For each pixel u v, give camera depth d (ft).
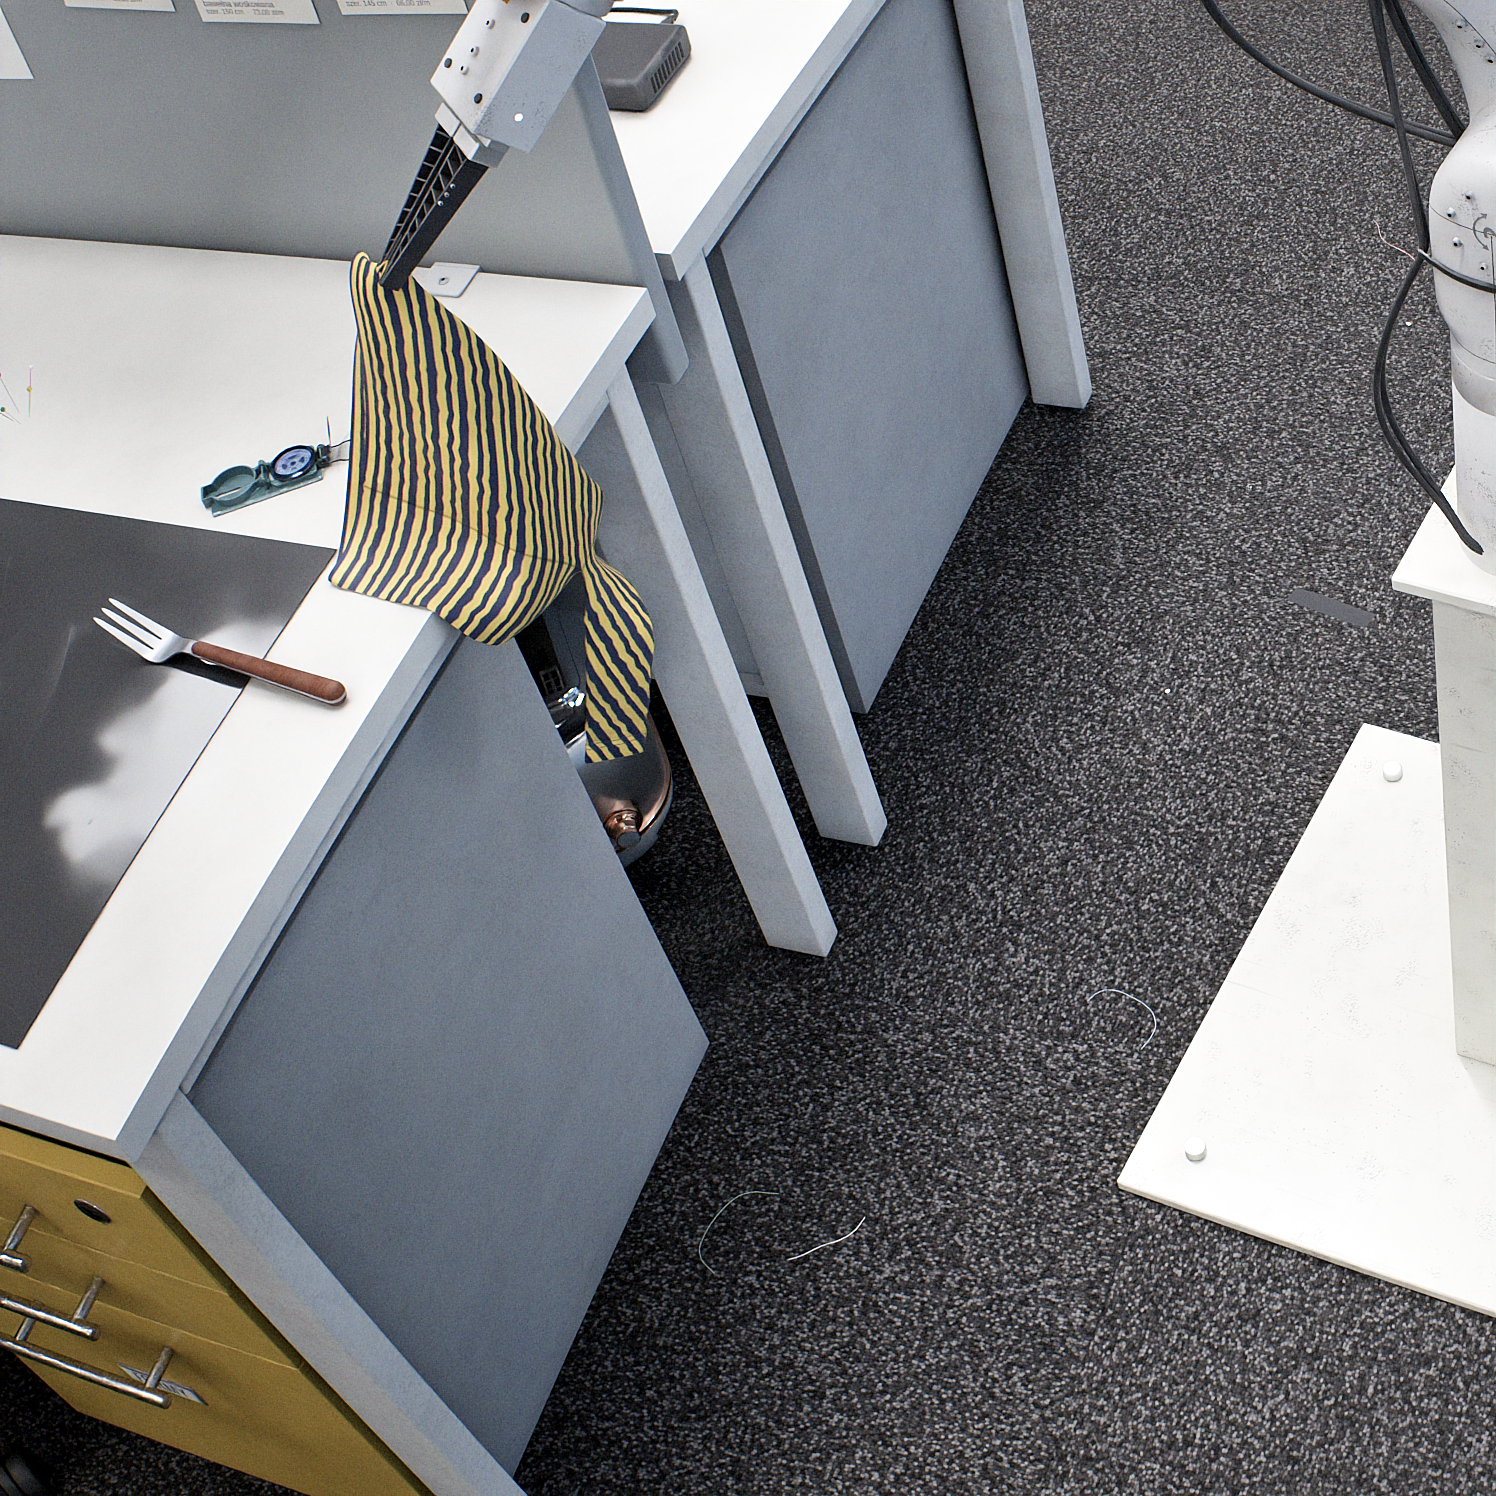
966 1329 6.123
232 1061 4.469
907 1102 6.596
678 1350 6.101
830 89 6.485
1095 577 7.906
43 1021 3.925
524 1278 5.753
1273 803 7.242
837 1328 6.135
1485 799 5.641
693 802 7.351
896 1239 6.308
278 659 4.490
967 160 7.535
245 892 4.104
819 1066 6.686
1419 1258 6.163
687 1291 6.218
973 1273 6.232
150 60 4.997
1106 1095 6.586
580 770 6.770
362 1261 5.012
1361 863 7.024
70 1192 4.335
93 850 4.178
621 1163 6.213
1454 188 4.321
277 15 4.803
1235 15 10.112
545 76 4.082
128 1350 5.162
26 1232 4.668
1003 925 6.987
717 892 7.113
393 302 4.272
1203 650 7.667
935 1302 6.178
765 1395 6.009
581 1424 5.960
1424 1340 6.051
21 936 4.048
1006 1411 5.963
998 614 7.818
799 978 6.891
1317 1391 5.969
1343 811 7.155
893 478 7.381
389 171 5.109
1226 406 8.431
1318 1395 5.961
